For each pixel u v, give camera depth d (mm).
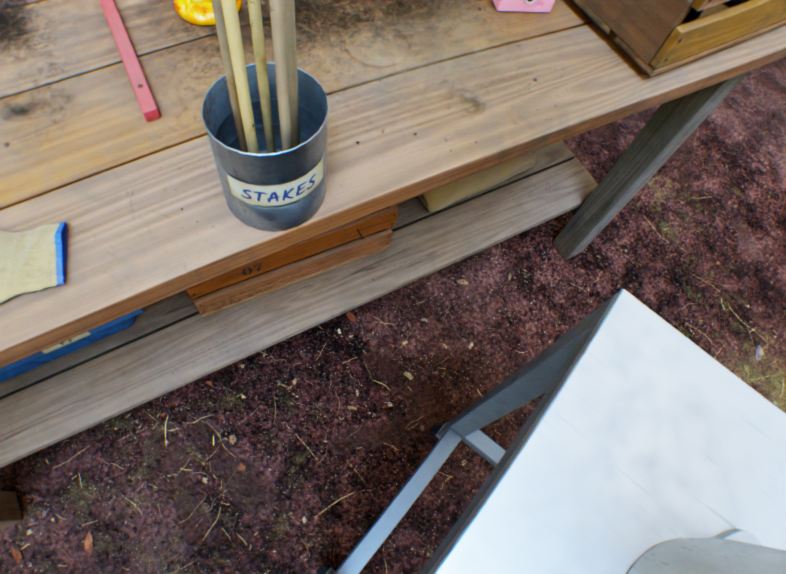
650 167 1046
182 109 524
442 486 1150
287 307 1081
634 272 1458
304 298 1094
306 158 396
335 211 490
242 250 464
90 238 449
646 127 1004
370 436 1180
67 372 967
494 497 365
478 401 872
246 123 371
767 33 718
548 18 661
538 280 1406
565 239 1405
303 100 438
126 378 978
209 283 926
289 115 375
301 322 1071
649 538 363
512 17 652
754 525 375
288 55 352
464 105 569
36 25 556
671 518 371
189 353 1015
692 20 591
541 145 587
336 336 1275
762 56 694
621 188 1138
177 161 495
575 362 424
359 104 552
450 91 576
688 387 420
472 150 542
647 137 1012
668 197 1595
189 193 481
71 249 443
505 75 599
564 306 1383
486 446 995
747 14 604
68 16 568
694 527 370
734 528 372
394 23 616
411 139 538
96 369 977
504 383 738
